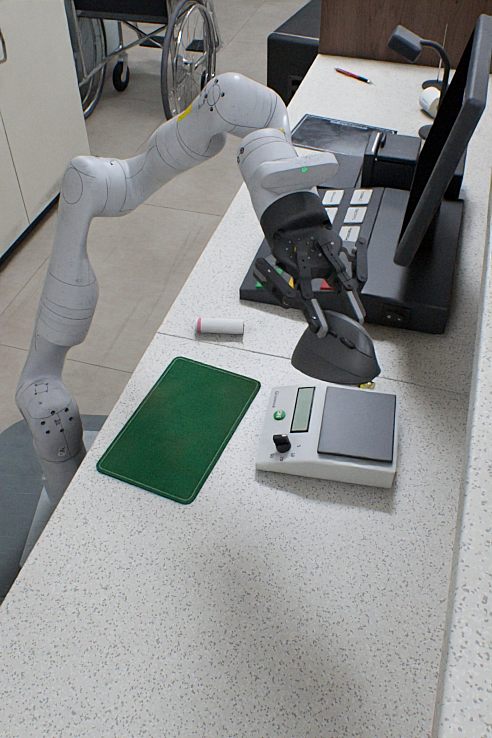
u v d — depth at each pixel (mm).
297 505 948
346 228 1308
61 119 2650
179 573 878
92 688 777
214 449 1013
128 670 792
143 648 810
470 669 450
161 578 873
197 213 2784
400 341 1173
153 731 744
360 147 1639
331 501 951
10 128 2348
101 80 3445
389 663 794
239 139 3216
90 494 963
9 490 1498
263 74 3736
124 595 857
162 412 1063
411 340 1175
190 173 3004
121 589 863
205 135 870
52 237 2679
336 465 944
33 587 865
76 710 760
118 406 1076
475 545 515
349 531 918
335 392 1025
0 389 2118
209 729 746
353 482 962
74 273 1106
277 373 1123
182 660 800
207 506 948
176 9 2805
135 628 827
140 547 904
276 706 762
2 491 1497
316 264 762
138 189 1066
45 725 749
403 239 1073
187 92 3584
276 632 822
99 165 1038
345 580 869
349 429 976
